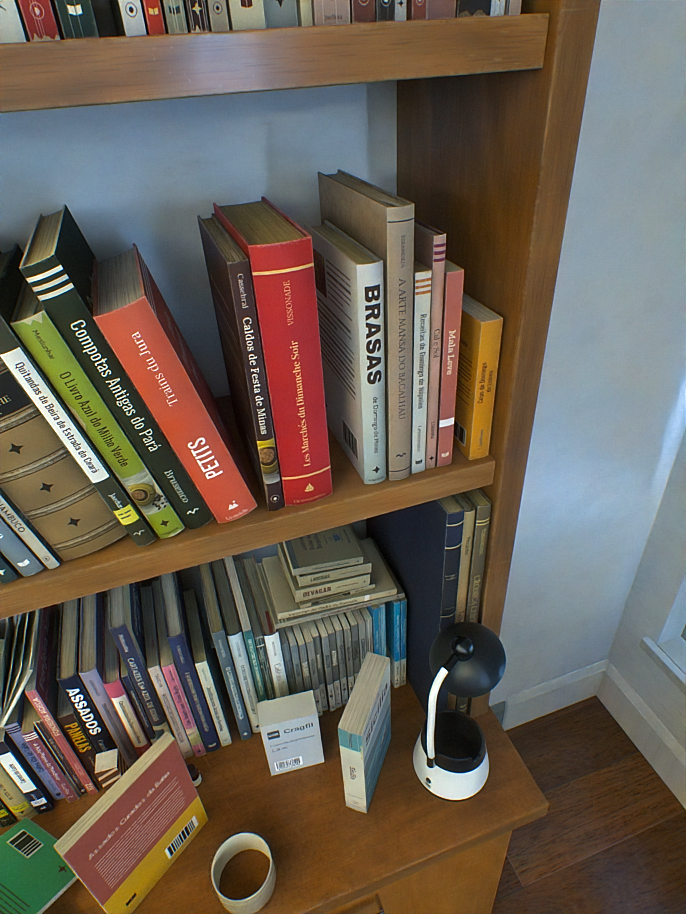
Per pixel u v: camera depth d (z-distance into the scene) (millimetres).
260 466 600
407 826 846
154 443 537
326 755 936
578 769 1603
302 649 880
